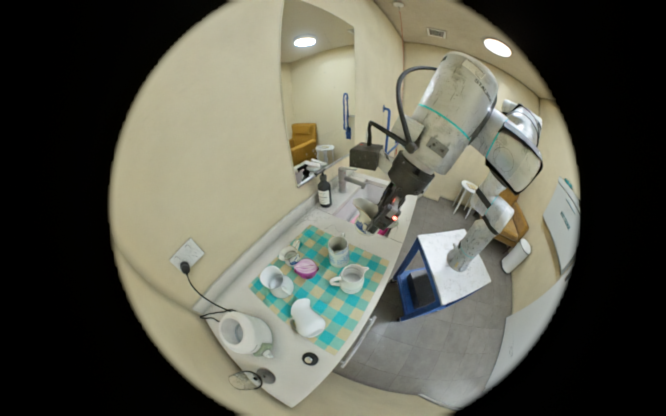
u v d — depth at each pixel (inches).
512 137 3.78
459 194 73.11
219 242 13.67
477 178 65.29
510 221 43.35
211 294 12.12
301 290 16.32
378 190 37.48
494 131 4.79
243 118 11.76
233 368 5.21
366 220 12.04
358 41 18.95
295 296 15.62
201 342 5.04
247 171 15.07
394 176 8.83
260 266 18.62
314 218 26.70
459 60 2.89
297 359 9.16
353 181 29.67
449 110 4.78
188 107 5.53
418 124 5.92
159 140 4.04
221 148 11.01
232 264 15.89
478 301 33.22
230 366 5.18
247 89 10.19
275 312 13.60
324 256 20.53
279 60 10.84
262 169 16.96
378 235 23.44
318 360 9.29
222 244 14.13
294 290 16.24
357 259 20.10
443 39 22.58
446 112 4.93
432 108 5.37
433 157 6.47
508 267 35.79
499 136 4.60
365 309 14.46
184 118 5.74
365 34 18.86
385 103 45.51
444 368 16.77
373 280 17.46
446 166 6.70
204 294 11.16
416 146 6.32
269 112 14.26
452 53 2.97
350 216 34.86
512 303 23.10
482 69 2.31
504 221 12.16
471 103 3.92
